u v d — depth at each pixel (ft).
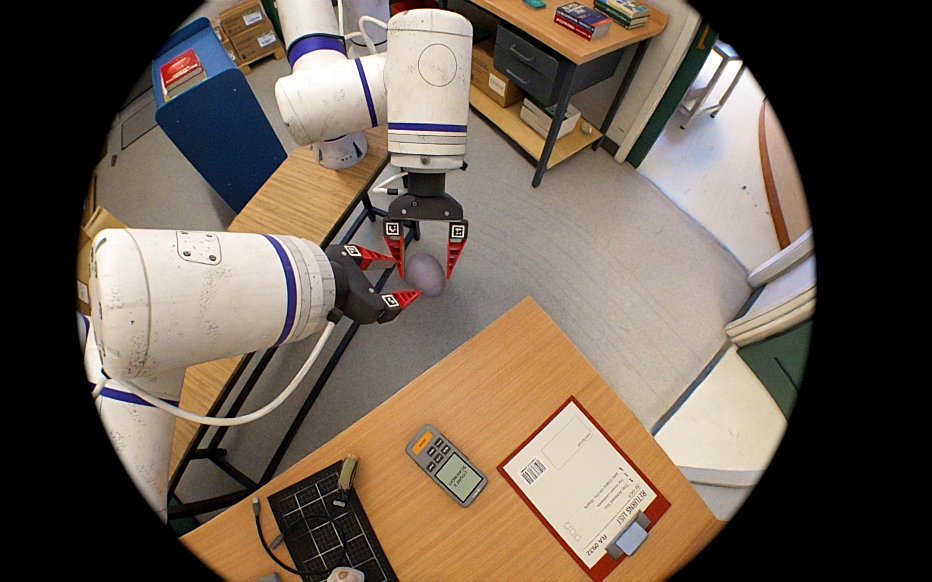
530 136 6.649
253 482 4.214
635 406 4.960
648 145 6.346
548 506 1.979
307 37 1.340
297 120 1.368
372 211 6.033
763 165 7.059
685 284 5.818
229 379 2.750
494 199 6.629
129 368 0.534
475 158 7.091
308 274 0.860
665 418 4.859
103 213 5.699
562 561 1.846
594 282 5.852
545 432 2.170
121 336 0.496
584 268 5.970
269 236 0.857
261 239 0.815
